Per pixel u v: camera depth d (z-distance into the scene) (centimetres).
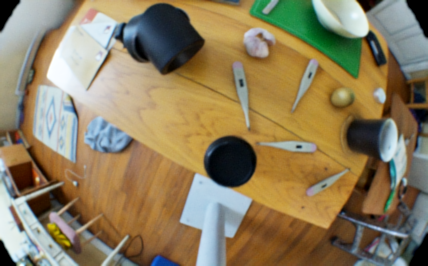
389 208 33.9
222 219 86.5
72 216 120.5
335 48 23.8
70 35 26.8
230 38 25.9
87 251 97.5
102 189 112.2
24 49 78.9
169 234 111.8
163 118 28.0
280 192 28.0
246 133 27.3
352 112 25.5
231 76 26.6
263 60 25.9
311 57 25.1
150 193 108.9
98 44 26.4
